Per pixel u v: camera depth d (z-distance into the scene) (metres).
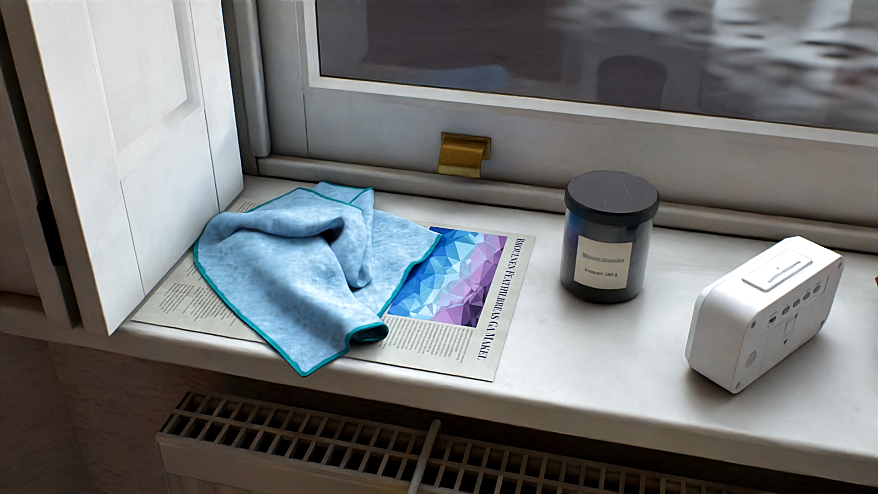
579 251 0.704
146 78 0.686
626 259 0.697
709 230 0.818
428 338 0.681
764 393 0.630
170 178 0.729
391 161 0.886
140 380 0.859
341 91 0.861
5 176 0.609
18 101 0.581
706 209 0.817
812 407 0.618
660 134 0.801
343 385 0.660
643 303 0.723
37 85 0.560
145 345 0.691
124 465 0.940
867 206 0.788
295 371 0.665
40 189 0.617
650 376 0.646
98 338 0.700
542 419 0.629
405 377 0.645
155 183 0.707
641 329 0.694
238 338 0.681
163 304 0.716
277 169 0.901
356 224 0.754
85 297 0.653
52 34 0.556
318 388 0.669
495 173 0.864
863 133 0.770
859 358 0.664
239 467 0.728
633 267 0.706
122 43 0.647
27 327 0.715
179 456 0.740
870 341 0.682
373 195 0.840
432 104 0.842
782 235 0.803
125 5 0.644
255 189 0.885
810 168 0.783
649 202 0.687
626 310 0.715
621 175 0.725
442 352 0.666
